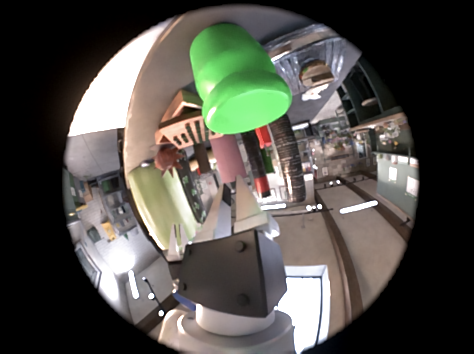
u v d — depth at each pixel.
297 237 1.969
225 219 0.108
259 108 0.059
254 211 0.078
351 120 0.812
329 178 4.037
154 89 0.070
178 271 0.145
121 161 0.530
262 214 0.068
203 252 0.056
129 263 1.266
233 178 0.343
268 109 0.062
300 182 0.259
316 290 2.300
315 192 3.283
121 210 1.436
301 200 0.269
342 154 3.144
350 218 1.561
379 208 0.998
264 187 0.390
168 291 1.065
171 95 0.098
